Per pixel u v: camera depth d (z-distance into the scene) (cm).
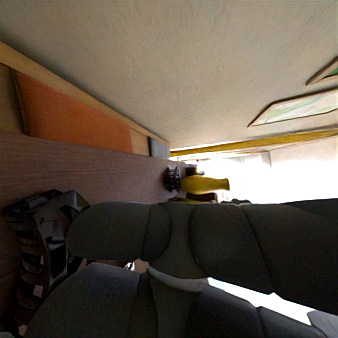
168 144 124.8
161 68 33.6
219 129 94.7
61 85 32.5
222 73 36.9
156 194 23.1
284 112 67.7
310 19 24.1
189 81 39.4
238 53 30.5
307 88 47.5
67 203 6.1
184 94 46.3
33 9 20.2
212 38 26.5
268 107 60.0
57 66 31.0
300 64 35.3
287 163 208.6
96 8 20.5
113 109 54.1
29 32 23.3
